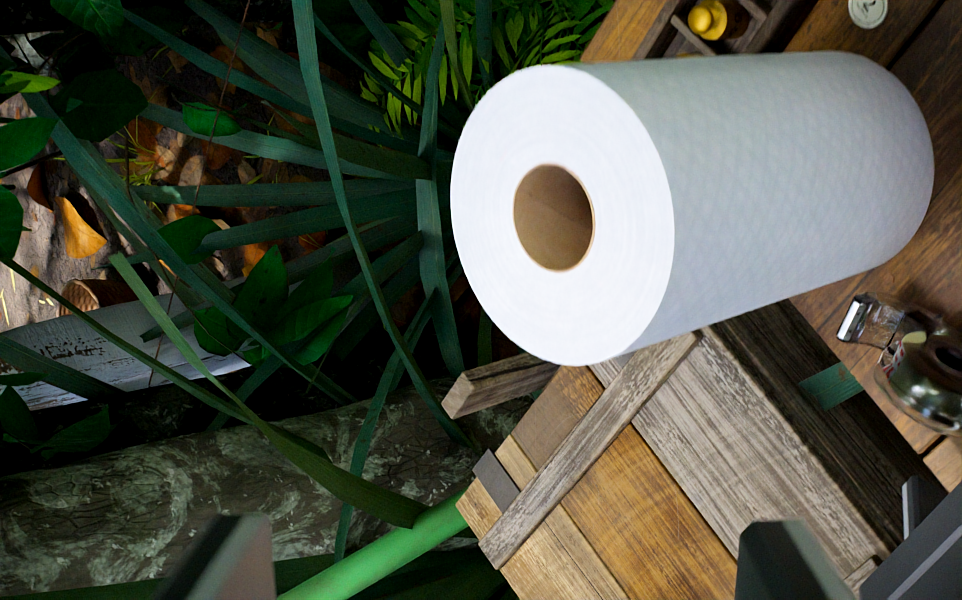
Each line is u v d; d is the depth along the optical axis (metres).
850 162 0.540
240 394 1.710
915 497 0.517
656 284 0.458
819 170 0.520
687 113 0.470
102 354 1.839
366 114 1.811
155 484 1.393
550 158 0.485
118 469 1.393
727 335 0.984
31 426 1.528
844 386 0.955
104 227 3.007
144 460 1.420
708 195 0.462
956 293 0.608
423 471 1.613
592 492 1.111
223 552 0.153
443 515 1.389
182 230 1.694
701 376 0.995
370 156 1.427
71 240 3.124
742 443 0.976
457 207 0.530
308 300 1.723
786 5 0.619
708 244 0.465
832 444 0.949
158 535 1.383
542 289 0.502
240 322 1.617
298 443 1.494
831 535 0.928
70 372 1.676
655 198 0.450
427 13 1.732
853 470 0.938
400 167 1.518
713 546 1.018
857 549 0.913
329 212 1.779
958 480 0.625
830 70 0.575
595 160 0.468
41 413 1.598
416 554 1.374
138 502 1.370
